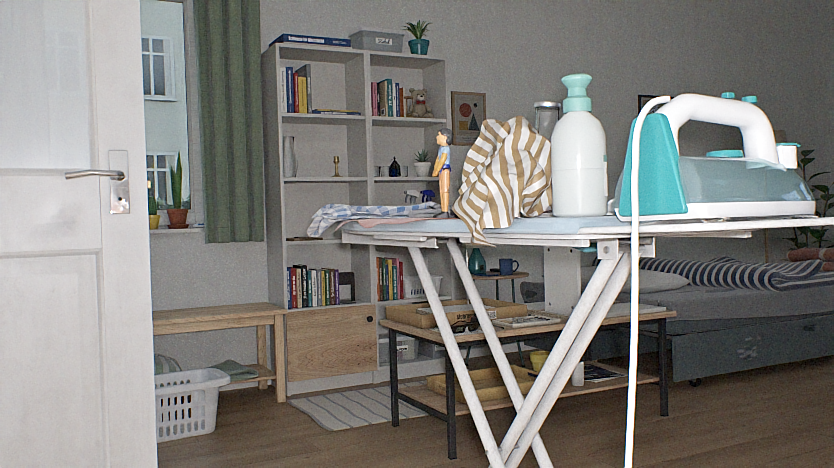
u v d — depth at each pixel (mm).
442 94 4194
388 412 3360
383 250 4297
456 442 2910
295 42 3770
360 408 3450
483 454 2756
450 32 4535
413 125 4283
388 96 4041
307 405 3523
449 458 2715
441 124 4218
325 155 4130
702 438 2875
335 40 3868
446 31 4522
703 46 5524
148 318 1764
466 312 2955
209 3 3711
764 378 3842
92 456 1719
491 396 2905
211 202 3815
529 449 2798
